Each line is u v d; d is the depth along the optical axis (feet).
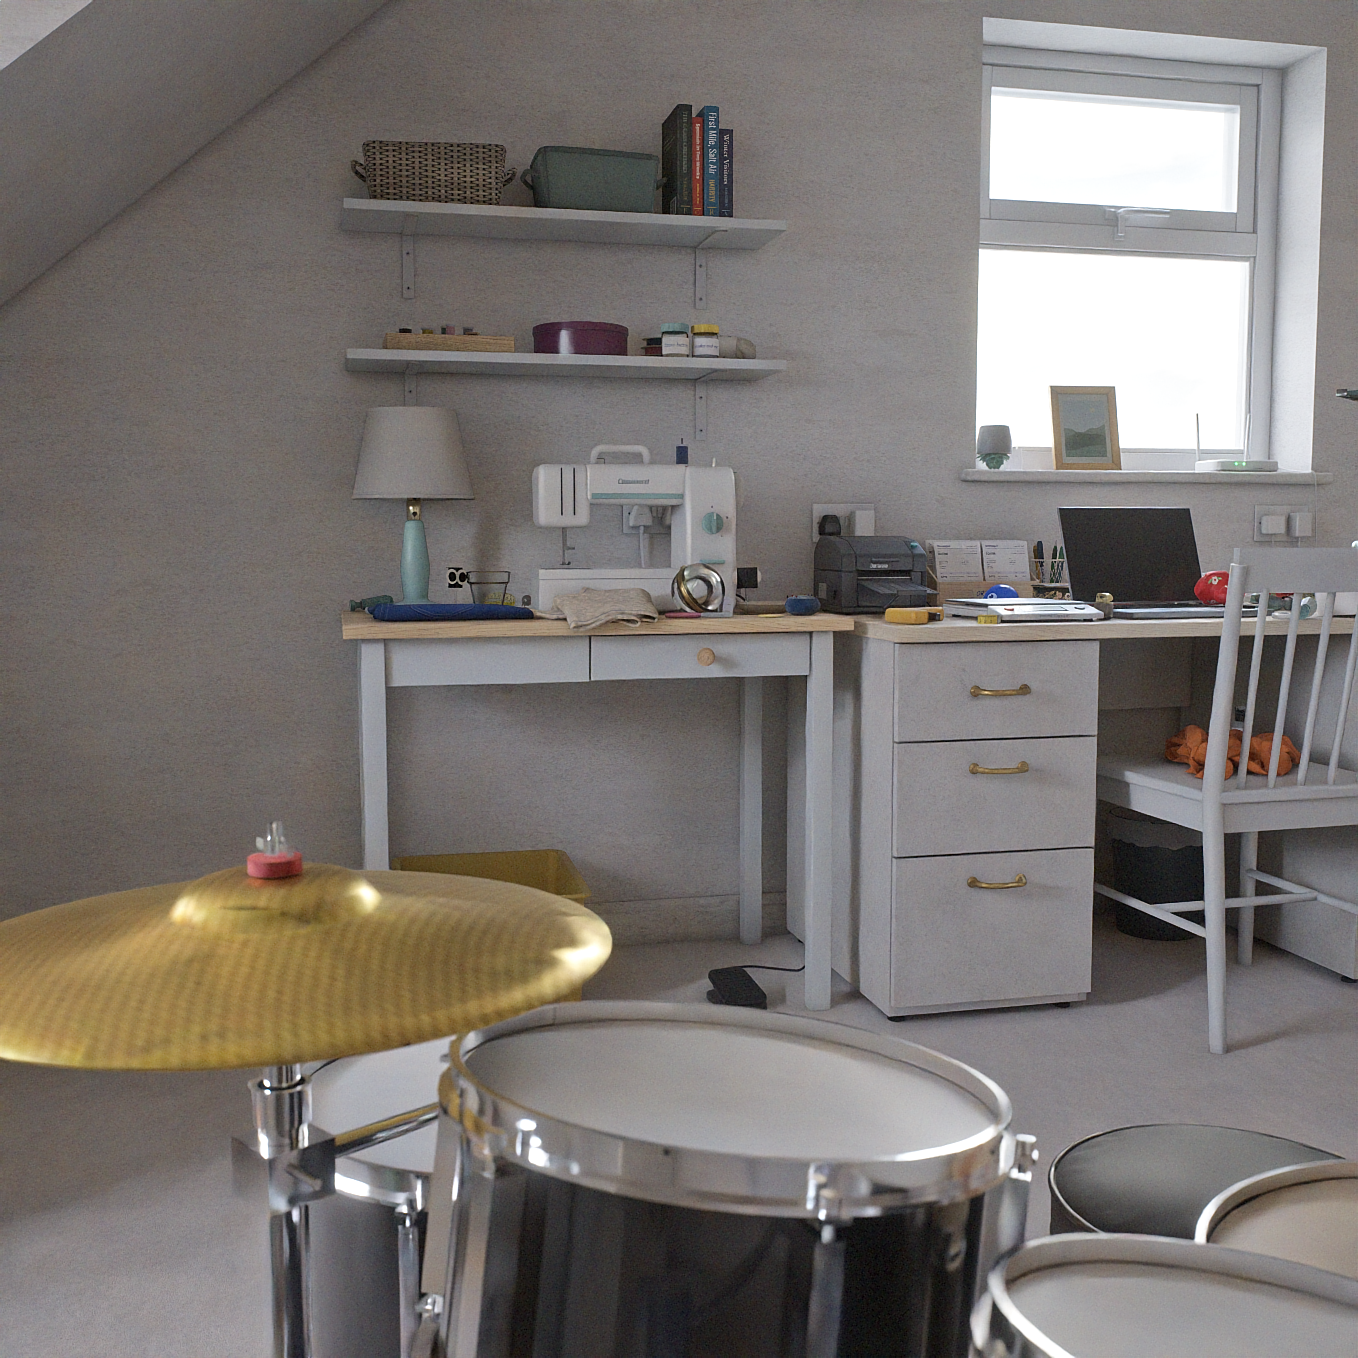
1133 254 11.617
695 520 9.082
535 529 10.127
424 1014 2.126
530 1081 2.237
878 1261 1.946
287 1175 2.500
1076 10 10.720
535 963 2.362
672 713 10.476
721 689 10.546
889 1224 1.953
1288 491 11.495
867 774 8.978
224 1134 7.176
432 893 2.683
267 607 9.752
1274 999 9.238
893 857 8.620
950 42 10.516
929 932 8.661
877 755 8.803
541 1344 1.965
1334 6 11.211
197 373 9.517
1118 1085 7.794
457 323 9.878
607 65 9.959
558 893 9.932
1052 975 8.880
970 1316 2.143
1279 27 11.118
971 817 8.659
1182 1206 3.387
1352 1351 1.790
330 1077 3.418
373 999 2.151
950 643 8.529
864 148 10.436
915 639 8.403
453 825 10.177
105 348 9.373
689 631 8.523
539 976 2.313
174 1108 7.506
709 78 10.131
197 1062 1.963
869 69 10.393
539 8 9.819
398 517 9.901
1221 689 8.122
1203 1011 9.007
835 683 9.516
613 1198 1.924
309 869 2.546
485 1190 1.964
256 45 8.423
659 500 9.116
